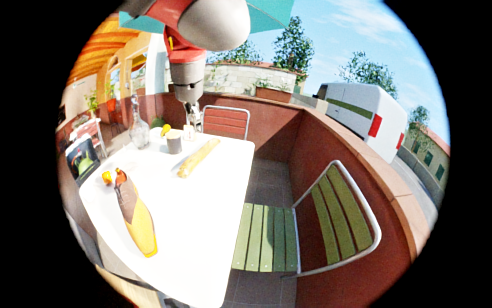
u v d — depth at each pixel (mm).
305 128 1366
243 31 96
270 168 1763
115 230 131
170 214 270
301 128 1524
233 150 636
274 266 368
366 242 173
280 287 457
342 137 601
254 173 1619
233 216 317
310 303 209
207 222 284
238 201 368
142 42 1039
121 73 1355
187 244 211
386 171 316
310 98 1933
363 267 153
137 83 3850
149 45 1090
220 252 216
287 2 467
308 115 1314
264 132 1738
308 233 715
